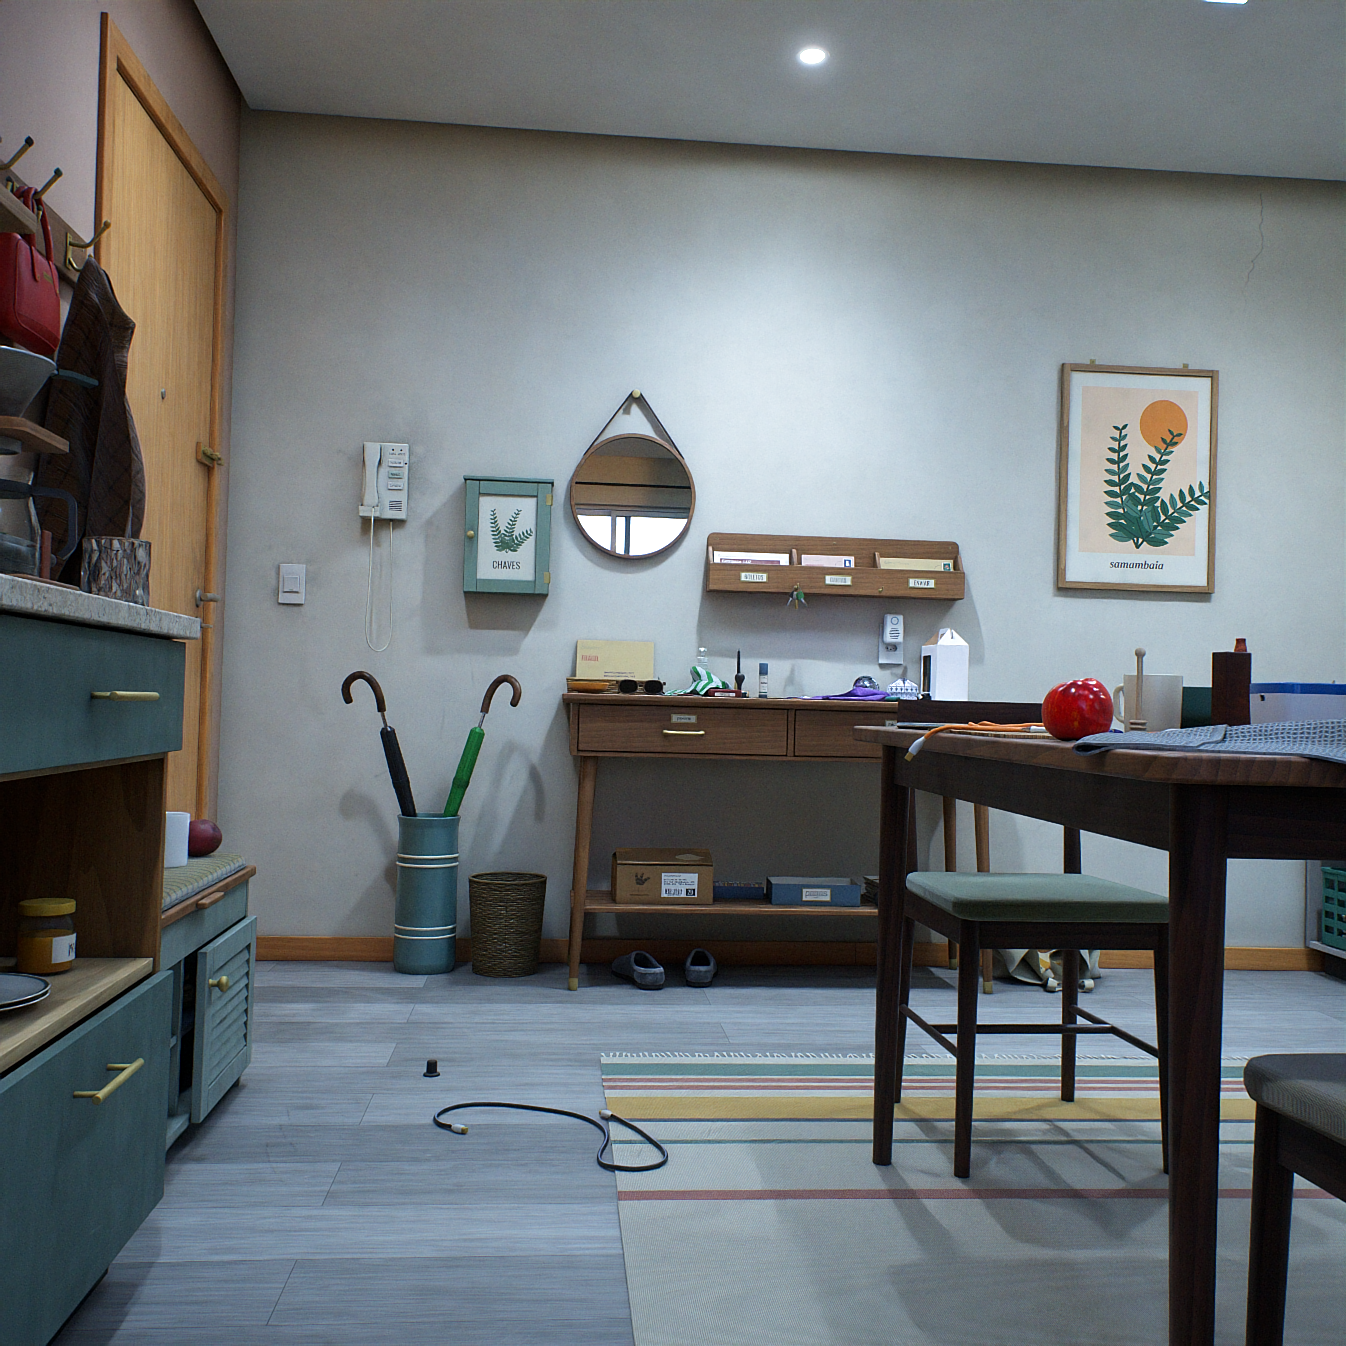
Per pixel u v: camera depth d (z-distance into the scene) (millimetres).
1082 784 1439
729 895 3768
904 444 4034
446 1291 1729
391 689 3873
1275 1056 1233
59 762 1356
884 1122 2233
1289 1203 1199
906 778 2153
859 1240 1919
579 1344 1597
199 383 3514
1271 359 4149
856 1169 2211
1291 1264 1887
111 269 2820
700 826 3948
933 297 4053
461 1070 2744
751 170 4010
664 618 3953
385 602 3877
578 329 3949
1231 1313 1726
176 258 3282
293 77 3637
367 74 3605
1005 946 2220
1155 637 4093
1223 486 4125
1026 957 3817
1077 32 3285
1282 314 4156
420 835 3673
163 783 1782
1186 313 4127
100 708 1472
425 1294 1719
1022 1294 1760
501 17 3284
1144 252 4119
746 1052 2946
